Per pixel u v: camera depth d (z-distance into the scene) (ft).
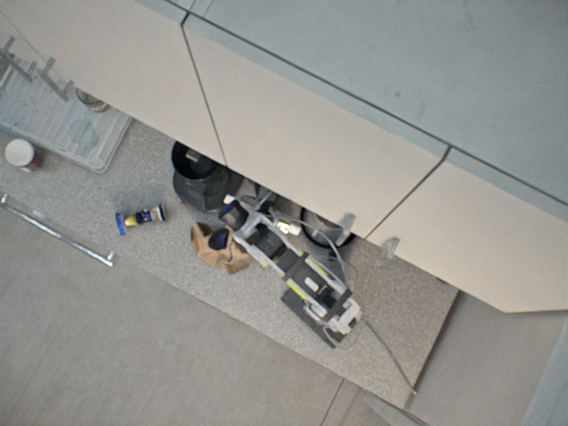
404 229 3.937
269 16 2.607
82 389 9.197
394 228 4.046
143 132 6.718
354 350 6.399
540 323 4.207
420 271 6.529
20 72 4.724
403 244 4.351
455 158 2.533
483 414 4.385
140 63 3.439
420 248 4.204
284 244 4.993
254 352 9.307
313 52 2.586
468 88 2.571
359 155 3.018
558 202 2.511
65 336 9.308
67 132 6.694
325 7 2.617
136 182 6.634
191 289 6.472
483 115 2.554
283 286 6.488
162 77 3.479
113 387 9.206
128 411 9.158
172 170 6.659
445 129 2.543
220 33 2.600
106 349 9.287
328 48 2.589
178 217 6.583
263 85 2.780
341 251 6.550
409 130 2.546
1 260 9.466
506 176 2.524
